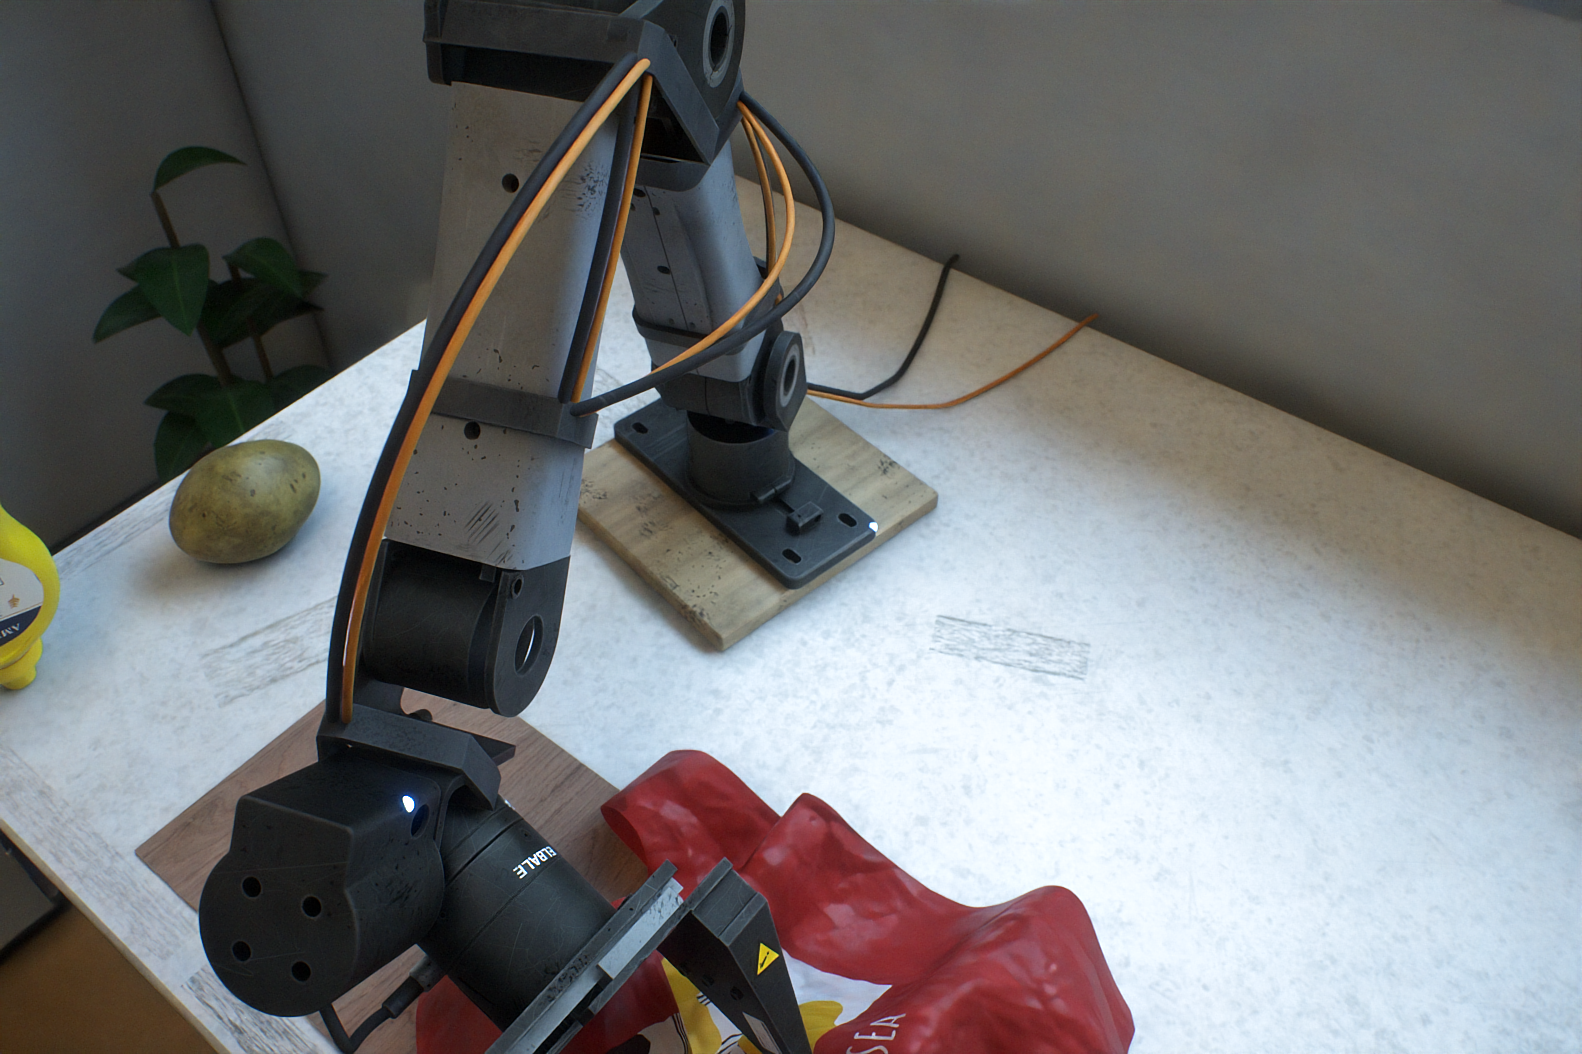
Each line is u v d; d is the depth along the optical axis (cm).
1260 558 83.9
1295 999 64.0
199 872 68.9
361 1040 49.5
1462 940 66.1
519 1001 48.7
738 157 116.4
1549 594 81.7
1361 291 86.3
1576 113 72.2
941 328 100.3
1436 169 78.7
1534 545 84.5
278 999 43.1
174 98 160.3
